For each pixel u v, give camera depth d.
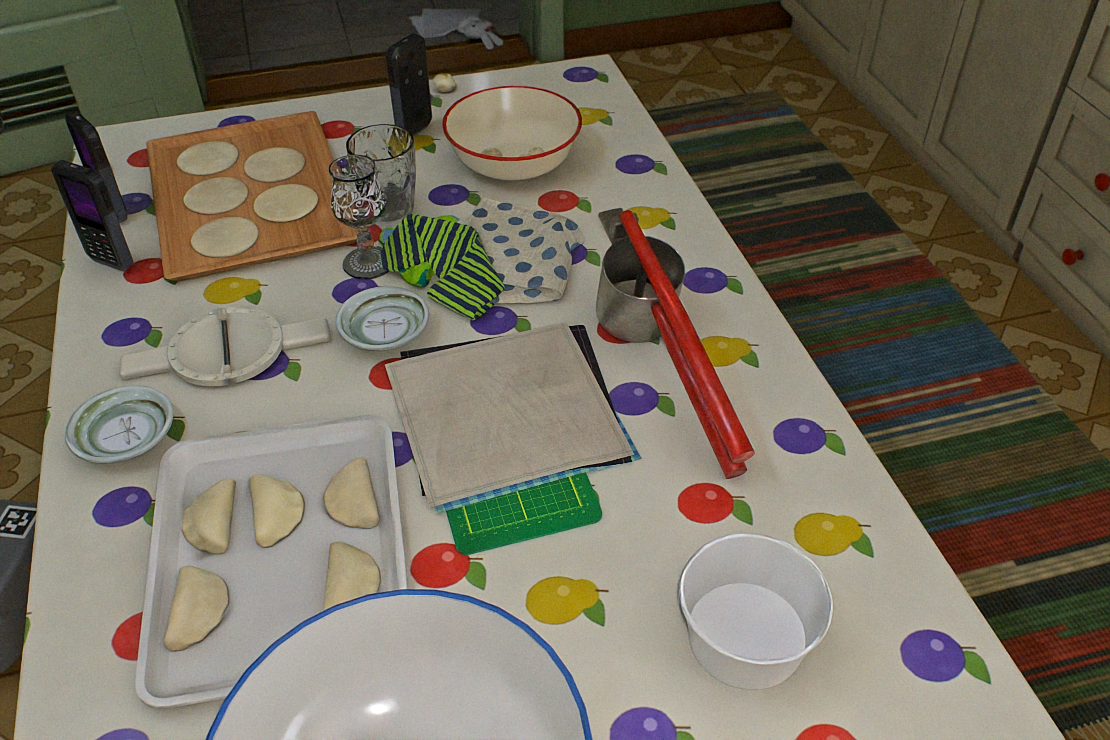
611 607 0.835
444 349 1.052
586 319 1.087
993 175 2.308
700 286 1.125
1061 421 2.003
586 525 0.894
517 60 3.055
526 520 0.895
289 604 0.836
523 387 1.006
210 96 2.915
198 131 1.334
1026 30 2.113
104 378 1.027
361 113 1.389
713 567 0.822
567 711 0.695
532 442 0.955
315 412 0.992
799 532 0.888
